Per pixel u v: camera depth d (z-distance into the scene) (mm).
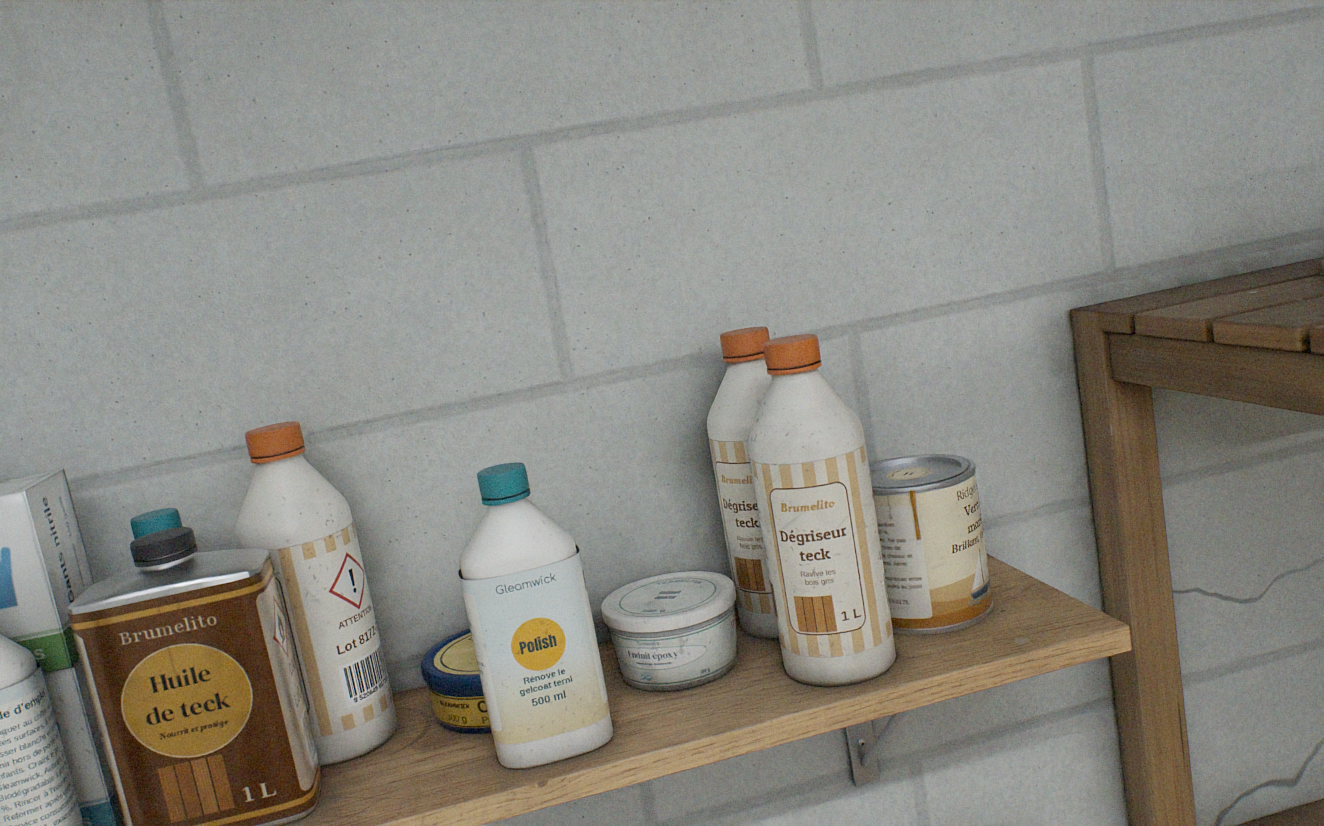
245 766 728
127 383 863
